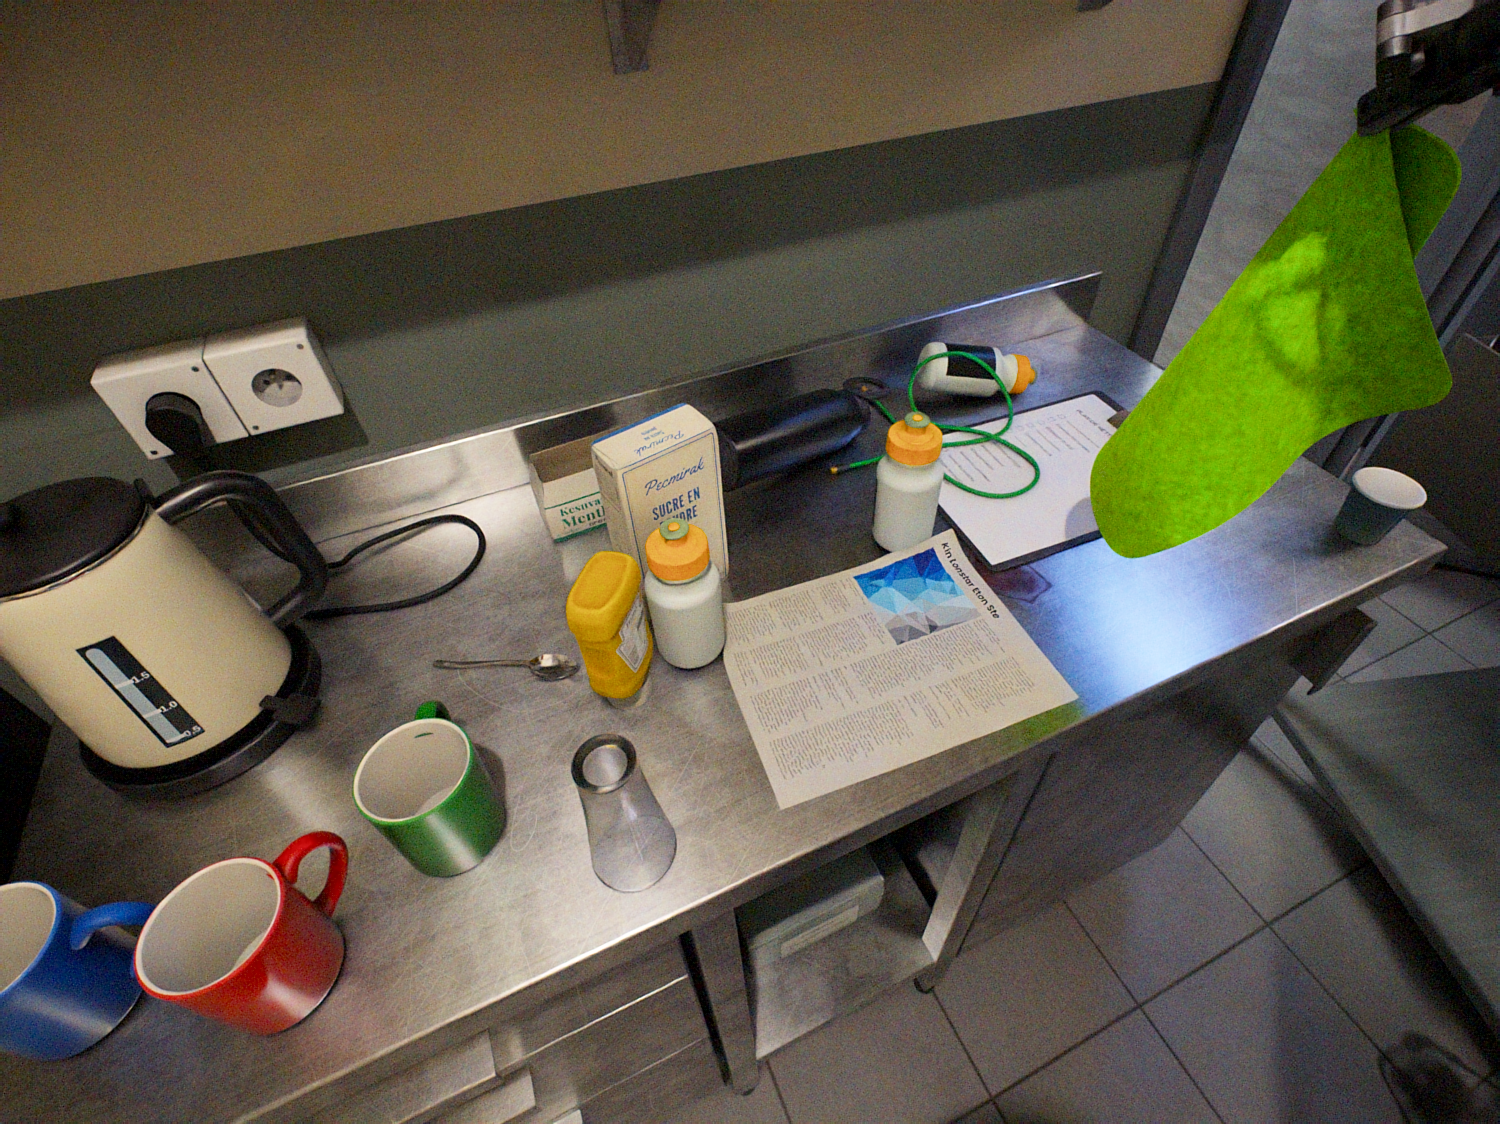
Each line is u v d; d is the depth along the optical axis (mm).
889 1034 1232
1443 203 409
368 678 679
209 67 549
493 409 816
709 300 842
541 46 625
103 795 602
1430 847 1256
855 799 582
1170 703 796
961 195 895
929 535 760
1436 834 1272
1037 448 888
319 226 641
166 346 642
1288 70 1830
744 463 765
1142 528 600
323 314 686
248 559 789
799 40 707
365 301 693
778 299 880
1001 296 1010
